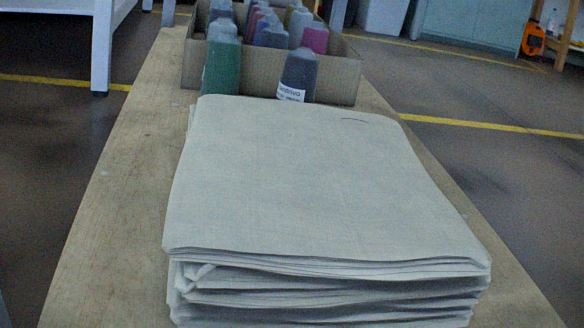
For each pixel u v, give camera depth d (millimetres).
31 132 991
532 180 1207
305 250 336
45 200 772
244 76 803
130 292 350
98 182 488
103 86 1238
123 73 1460
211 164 427
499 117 1710
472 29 3016
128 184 498
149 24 2136
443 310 365
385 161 498
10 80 1250
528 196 1109
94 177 496
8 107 1083
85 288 340
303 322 348
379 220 391
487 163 1270
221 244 324
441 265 345
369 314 354
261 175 429
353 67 824
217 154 448
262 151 477
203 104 559
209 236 330
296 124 549
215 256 318
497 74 2469
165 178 525
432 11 2927
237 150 467
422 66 2254
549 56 3712
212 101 577
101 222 426
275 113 571
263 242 334
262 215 365
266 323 342
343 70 824
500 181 1170
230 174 417
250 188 402
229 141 482
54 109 1127
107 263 375
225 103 578
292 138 516
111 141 581
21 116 1053
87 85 1316
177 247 316
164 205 475
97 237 404
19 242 651
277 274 328
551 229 961
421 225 390
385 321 361
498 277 438
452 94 1882
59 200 783
